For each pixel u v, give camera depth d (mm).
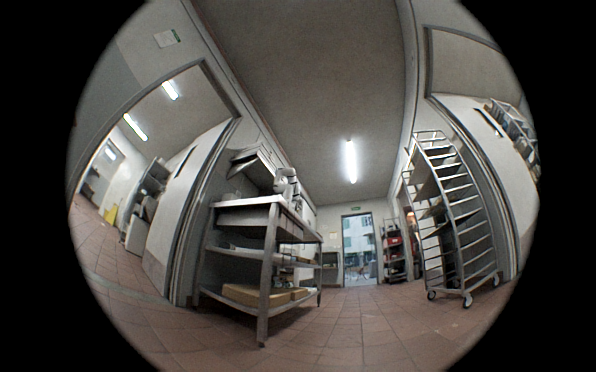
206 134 1703
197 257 816
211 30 901
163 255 683
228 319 623
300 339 512
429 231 1299
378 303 1140
